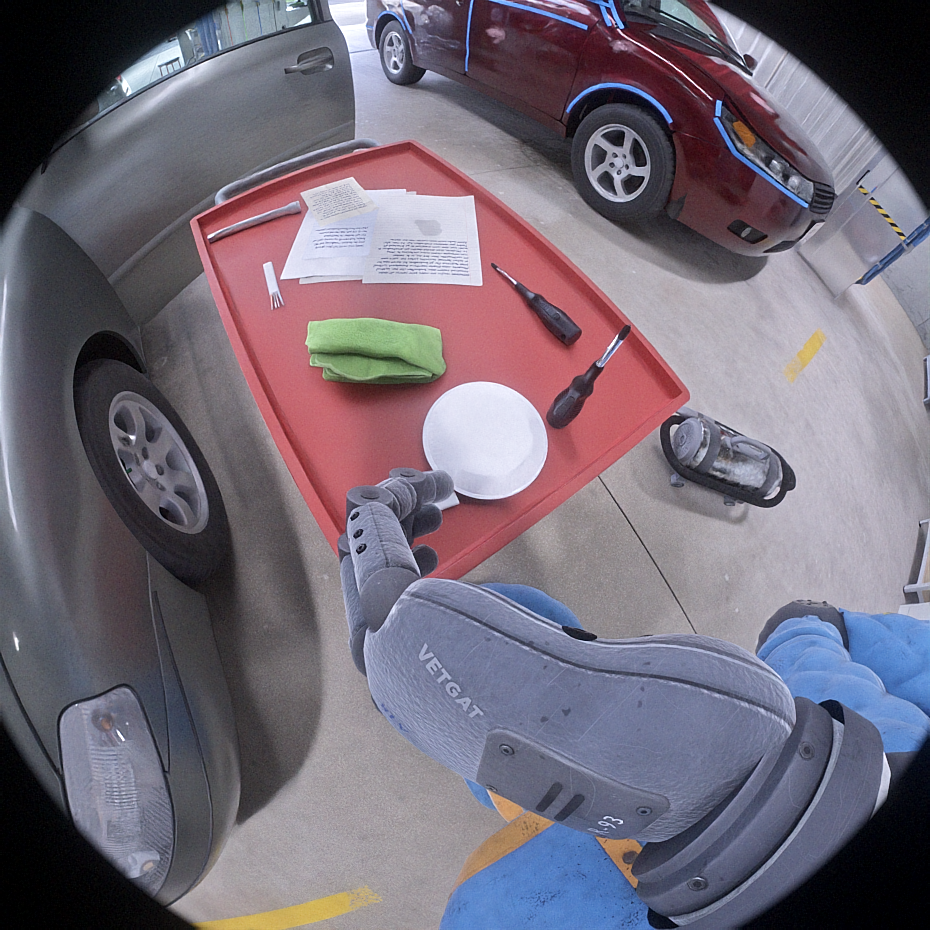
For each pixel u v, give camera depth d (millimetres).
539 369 388
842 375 1769
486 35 1256
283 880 666
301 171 435
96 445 475
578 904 109
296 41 549
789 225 1143
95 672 290
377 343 328
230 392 1162
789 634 167
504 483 327
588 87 1164
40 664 223
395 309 389
